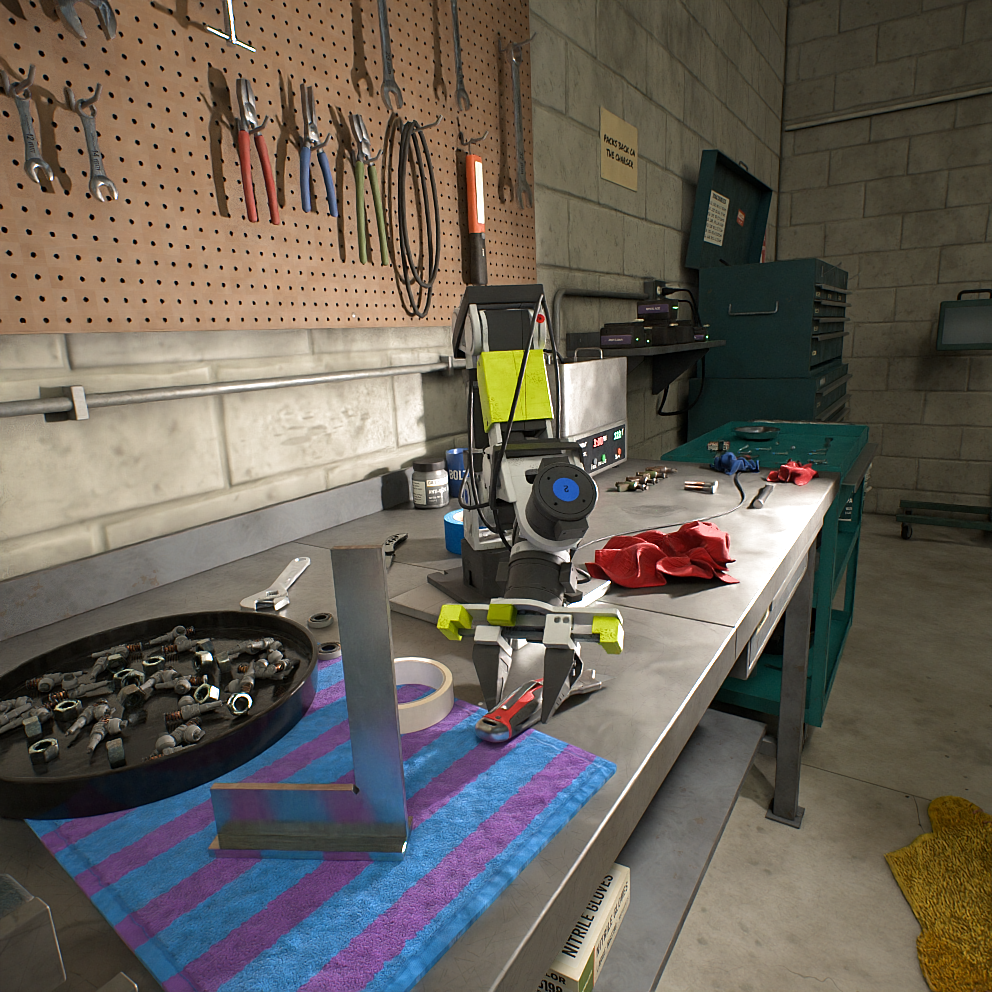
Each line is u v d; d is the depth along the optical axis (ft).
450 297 4.826
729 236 10.393
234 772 1.721
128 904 1.324
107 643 2.346
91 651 2.311
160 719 1.874
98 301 2.824
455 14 4.361
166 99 2.987
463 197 4.847
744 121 11.086
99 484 2.970
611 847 1.554
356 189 3.845
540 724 1.901
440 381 4.937
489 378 2.223
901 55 12.087
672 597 2.759
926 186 12.303
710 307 8.982
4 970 0.627
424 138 4.245
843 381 10.182
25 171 2.463
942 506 12.729
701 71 9.098
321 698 2.062
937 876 4.824
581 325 6.773
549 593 1.946
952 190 12.113
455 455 4.539
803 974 4.166
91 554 2.966
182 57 3.030
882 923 4.494
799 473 4.584
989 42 11.410
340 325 3.970
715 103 9.728
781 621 8.069
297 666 2.148
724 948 4.363
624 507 4.195
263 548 3.611
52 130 2.624
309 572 3.250
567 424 4.514
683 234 9.117
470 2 4.711
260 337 3.600
